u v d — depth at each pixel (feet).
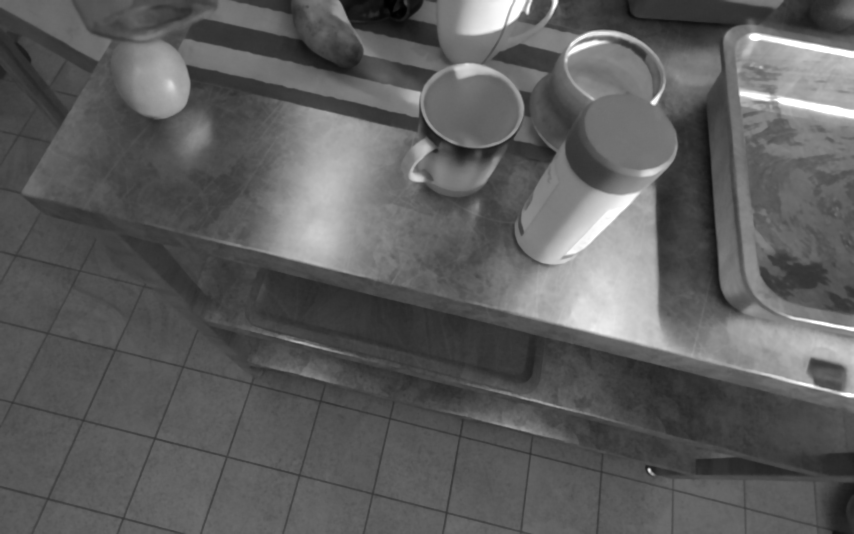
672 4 1.737
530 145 1.572
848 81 1.587
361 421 4.131
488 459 4.084
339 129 1.554
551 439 3.570
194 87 1.578
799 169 1.606
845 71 1.561
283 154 1.509
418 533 3.857
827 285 1.459
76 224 4.608
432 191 1.494
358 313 2.647
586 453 4.150
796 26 1.849
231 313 2.618
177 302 2.338
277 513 3.848
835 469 2.484
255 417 4.091
